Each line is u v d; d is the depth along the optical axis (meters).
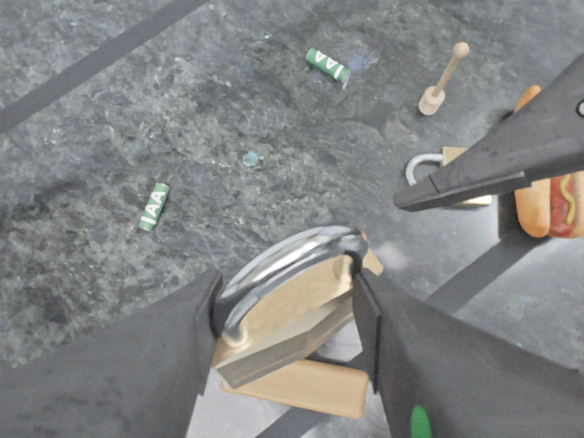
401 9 0.493
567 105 0.104
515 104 0.466
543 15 0.485
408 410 0.077
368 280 0.120
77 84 0.488
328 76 0.480
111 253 0.449
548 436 0.057
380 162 0.459
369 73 0.479
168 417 0.076
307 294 0.133
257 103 0.476
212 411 0.416
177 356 0.084
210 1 0.503
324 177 0.458
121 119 0.478
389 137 0.464
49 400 0.064
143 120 0.477
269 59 0.486
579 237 0.437
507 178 0.112
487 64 0.476
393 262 0.438
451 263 0.436
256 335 0.127
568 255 0.434
